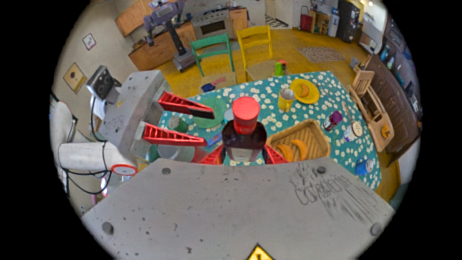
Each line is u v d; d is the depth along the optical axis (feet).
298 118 1.822
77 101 1.907
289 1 6.961
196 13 7.197
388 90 1.921
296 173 0.185
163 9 3.787
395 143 1.513
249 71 4.036
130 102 0.397
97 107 0.403
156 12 3.665
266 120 1.901
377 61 2.141
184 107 0.474
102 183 0.800
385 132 1.112
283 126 1.800
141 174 0.165
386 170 1.762
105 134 0.311
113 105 0.393
